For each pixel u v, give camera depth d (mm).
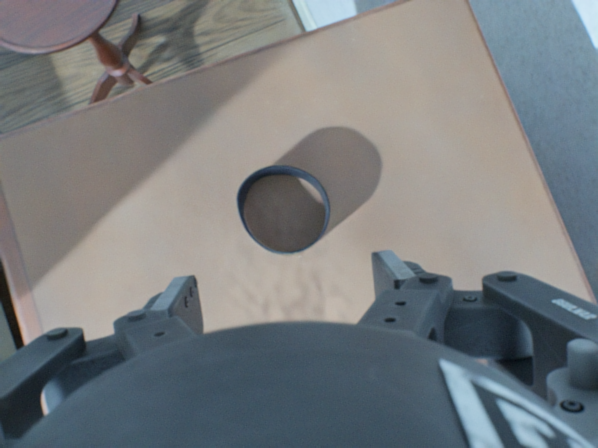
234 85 394
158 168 386
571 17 473
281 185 383
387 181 384
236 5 1544
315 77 394
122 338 118
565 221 623
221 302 373
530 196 382
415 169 385
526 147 387
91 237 380
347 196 383
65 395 122
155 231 380
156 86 394
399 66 395
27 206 383
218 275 376
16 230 380
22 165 386
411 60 396
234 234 379
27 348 119
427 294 108
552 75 533
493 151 386
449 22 399
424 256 377
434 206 381
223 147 388
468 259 377
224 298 374
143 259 377
